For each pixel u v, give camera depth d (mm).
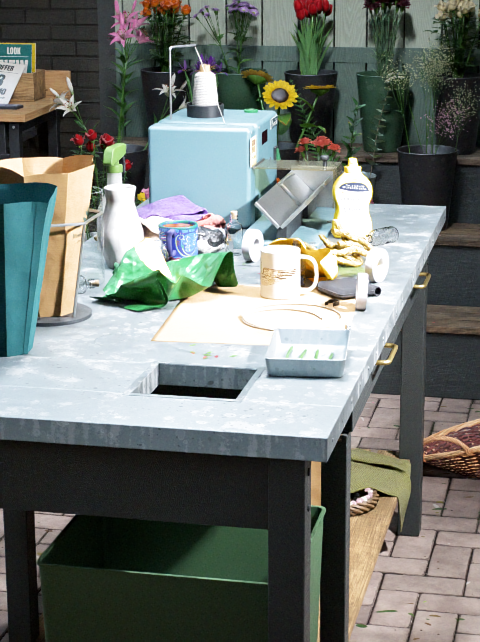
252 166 3997
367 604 4052
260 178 4108
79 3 6497
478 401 5632
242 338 3069
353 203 3895
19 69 6401
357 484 4133
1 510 4672
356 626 3933
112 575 2783
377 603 4058
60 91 6576
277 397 2717
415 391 4362
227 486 2629
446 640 3860
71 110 6062
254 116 4165
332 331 2996
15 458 2698
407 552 4366
